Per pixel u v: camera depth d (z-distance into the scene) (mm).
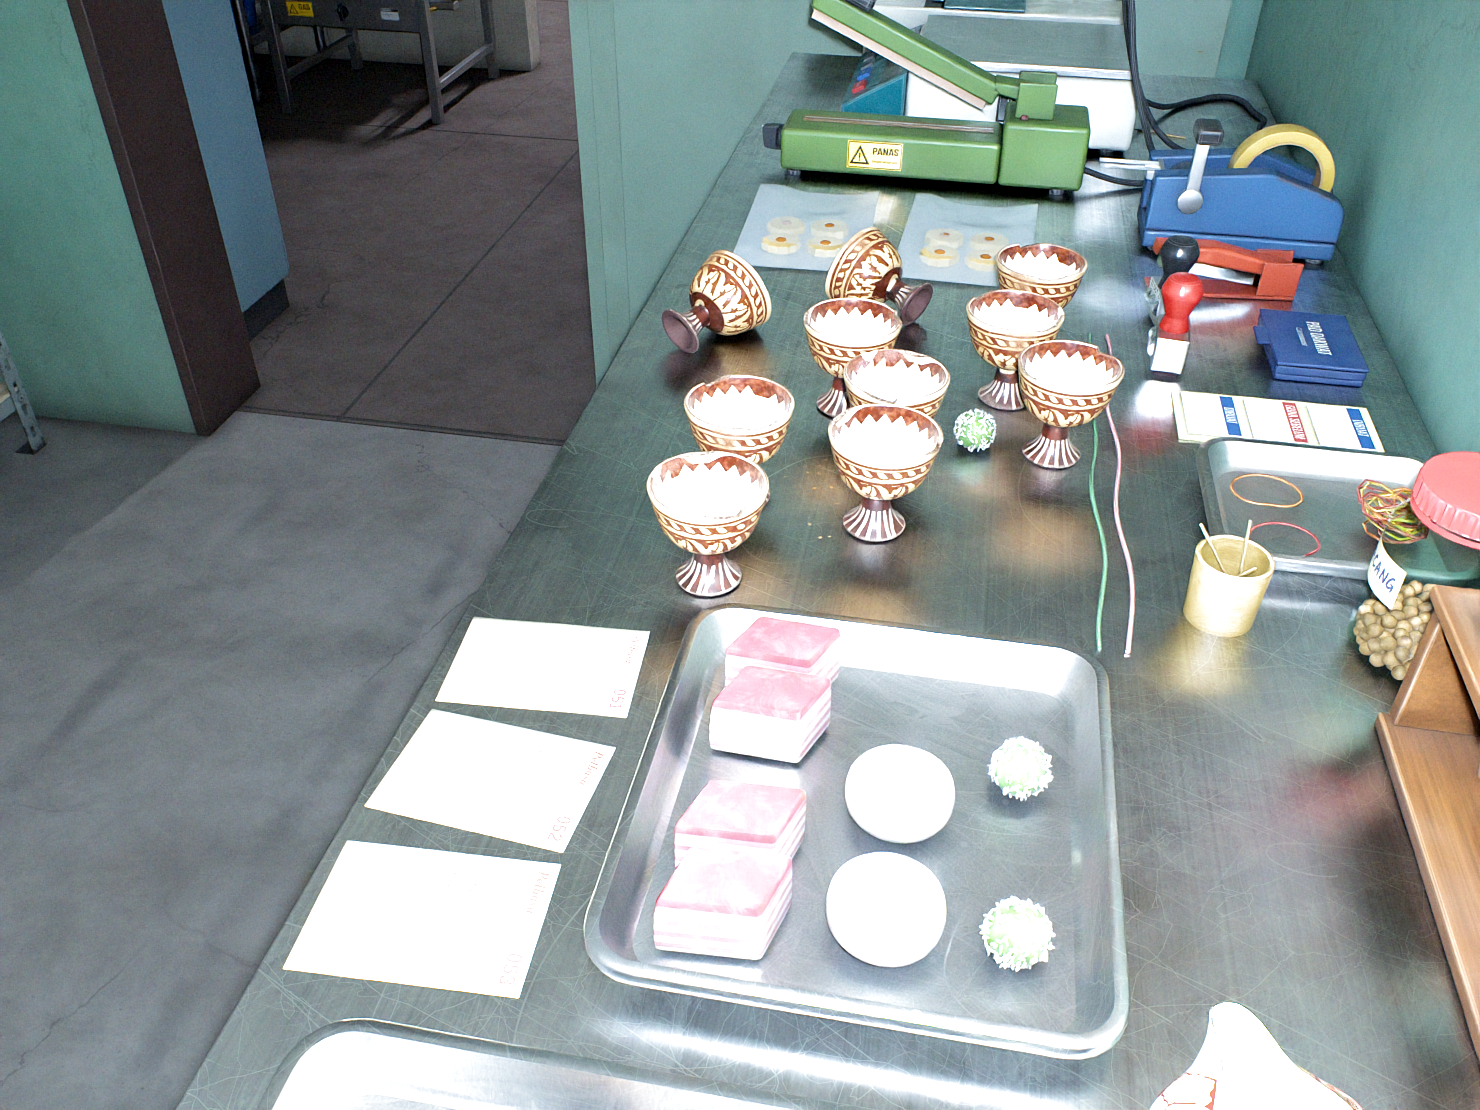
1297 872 612
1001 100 1425
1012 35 1513
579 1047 533
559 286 3143
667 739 655
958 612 772
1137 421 961
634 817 604
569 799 645
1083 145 1307
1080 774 656
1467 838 618
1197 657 740
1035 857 616
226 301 2547
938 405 856
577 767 663
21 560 2204
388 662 1997
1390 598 701
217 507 2342
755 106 1901
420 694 708
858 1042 536
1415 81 1084
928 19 1572
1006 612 772
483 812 637
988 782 656
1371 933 584
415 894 596
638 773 627
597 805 642
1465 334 915
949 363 1035
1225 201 1184
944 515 856
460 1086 510
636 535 834
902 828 603
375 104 4323
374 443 2531
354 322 2970
